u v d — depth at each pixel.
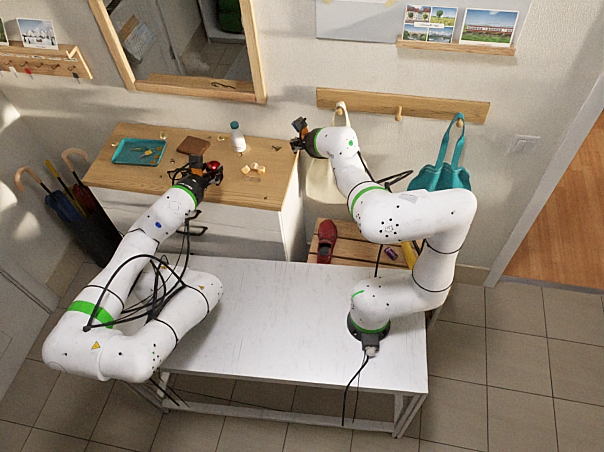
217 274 1.755
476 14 1.308
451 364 2.262
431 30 1.356
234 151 1.859
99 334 1.108
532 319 2.377
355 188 1.258
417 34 1.370
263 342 1.587
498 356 2.273
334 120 1.764
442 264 1.259
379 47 1.474
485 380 2.209
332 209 2.230
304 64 1.584
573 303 2.417
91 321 1.122
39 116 2.103
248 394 2.224
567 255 2.588
